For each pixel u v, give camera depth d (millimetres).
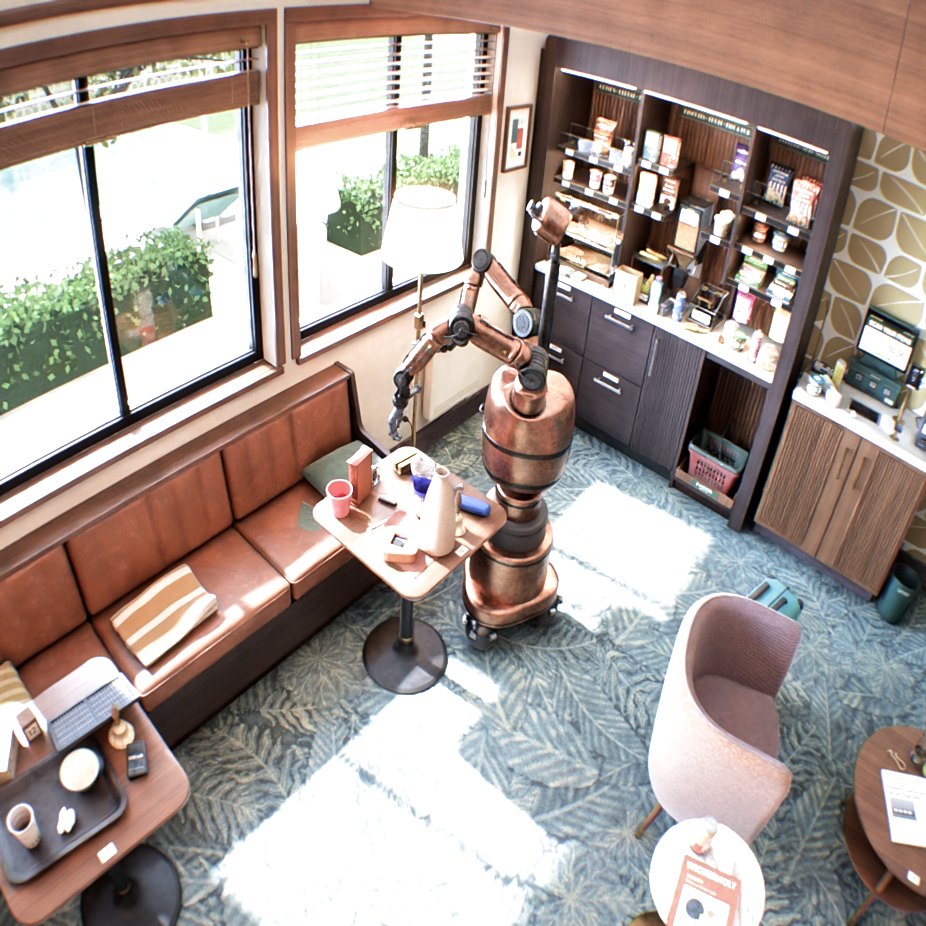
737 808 2073
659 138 3625
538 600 3106
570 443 2757
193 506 2783
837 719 2942
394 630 3222
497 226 4136
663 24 1930
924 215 3039
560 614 3405
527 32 3641
